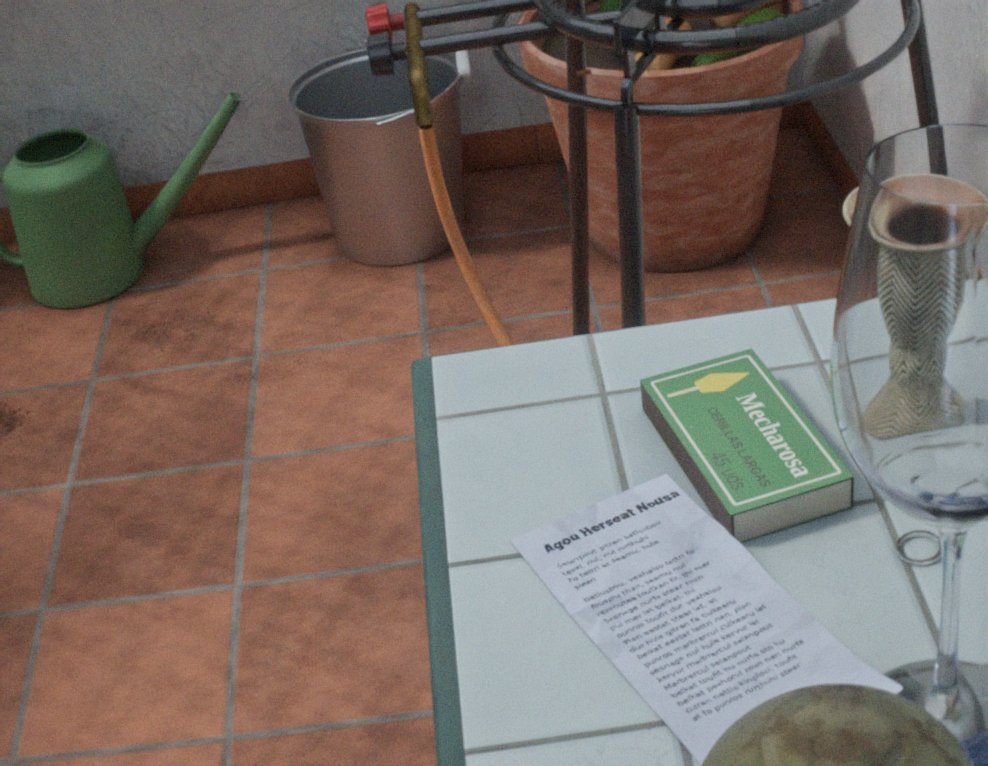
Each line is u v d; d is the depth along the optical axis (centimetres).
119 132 249.1
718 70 201.7
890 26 198.0
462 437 74.9
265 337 223.9
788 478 66.8
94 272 234.7
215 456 201.4
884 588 63.0
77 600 180.5
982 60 164.0
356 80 242.1
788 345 78.2
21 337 232.0
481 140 255.5
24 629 177.0
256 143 252.5
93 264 234.1
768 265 224.6
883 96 207.0
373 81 242.9
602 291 223.8
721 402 71.9
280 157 254.3
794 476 66.9
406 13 149.0
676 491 69.7
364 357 216.7
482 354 80.6
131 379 218.8
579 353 79.7
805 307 80.8
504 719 59.6
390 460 196.7
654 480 70.5
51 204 227.5
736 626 62.2
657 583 64.9
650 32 133.5
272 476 196.6
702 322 80.8
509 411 76.3
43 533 191.7
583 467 72.0
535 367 79.1
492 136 255.3
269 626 173.6
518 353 80.3
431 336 219.2
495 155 257.2
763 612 62.7
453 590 66.1
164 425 208.5
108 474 200.7
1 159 249.5
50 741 161.5
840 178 238.2
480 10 148.3
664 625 62.8
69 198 227.9
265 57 244.6
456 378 79.1
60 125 247.4
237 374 216.8
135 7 237.9
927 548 64.6
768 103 130.6
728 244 224.6
